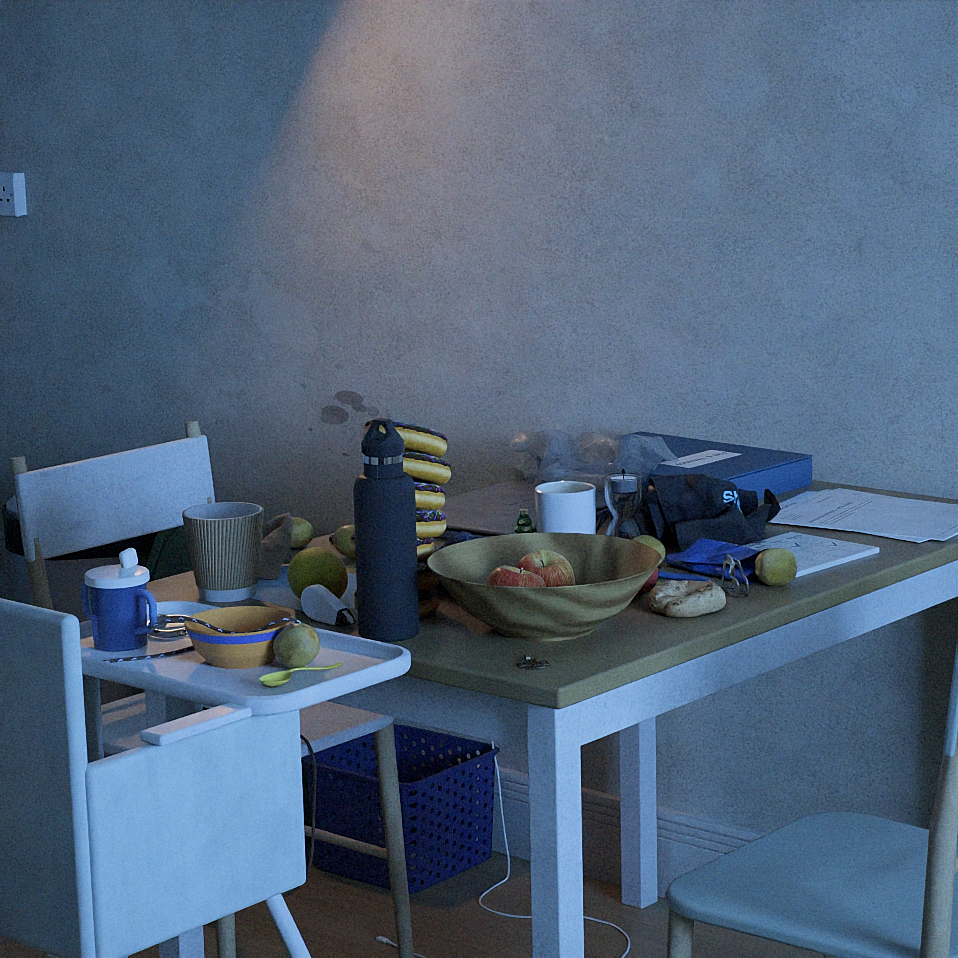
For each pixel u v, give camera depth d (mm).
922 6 3536
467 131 4135
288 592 3176
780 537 3379
